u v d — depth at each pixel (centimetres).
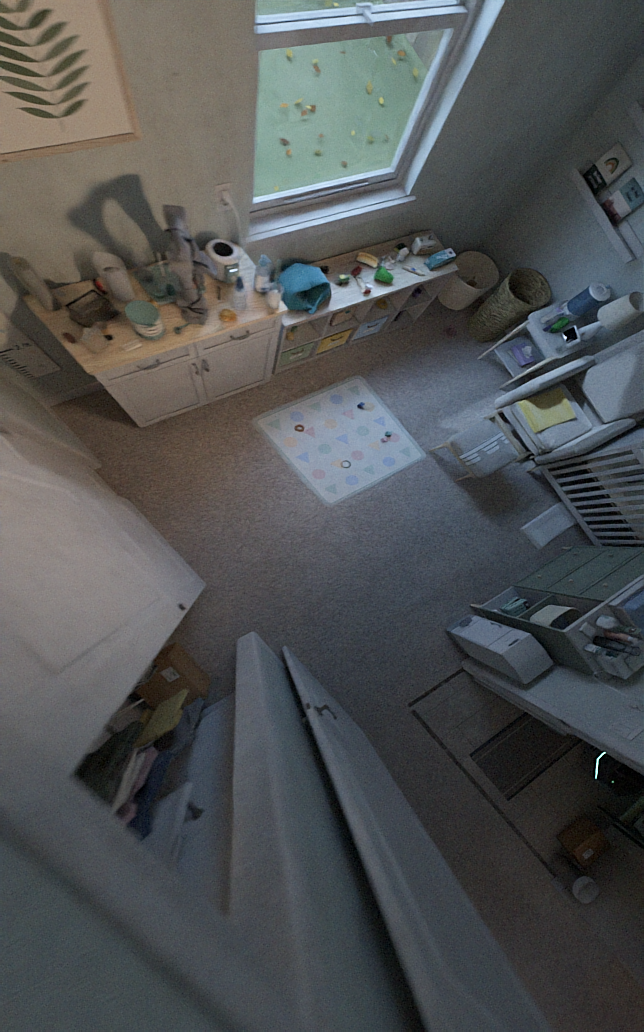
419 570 277.7
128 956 35.6
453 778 276.7
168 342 154.5
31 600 67.1
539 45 140.0
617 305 221.2
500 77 145.6
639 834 277.4
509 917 283.1
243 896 67.4
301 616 253.4
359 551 266.3
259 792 92.0
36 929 31.2
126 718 190.4
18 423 141.5
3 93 87.9
